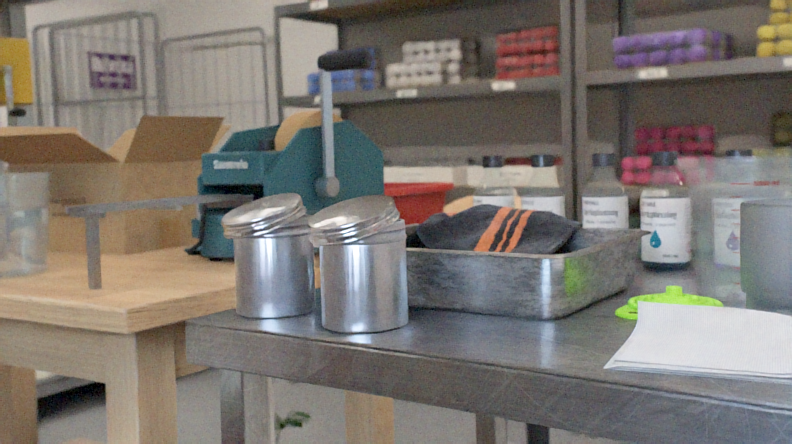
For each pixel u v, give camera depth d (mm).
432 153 4044
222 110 4825
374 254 797
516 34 3413
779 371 622
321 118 1345
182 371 1131
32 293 1110
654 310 771
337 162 1402
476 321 840
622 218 1175
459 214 1103
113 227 1492
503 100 3811
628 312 846
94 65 4586
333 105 4247
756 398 579
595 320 830
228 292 1109
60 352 1164
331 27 4338
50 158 1544
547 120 3697
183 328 1131
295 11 3832
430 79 3493
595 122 3575
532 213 1071
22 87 1901
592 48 3561
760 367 634
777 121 3012
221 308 1100
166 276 1213
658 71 2929
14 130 1703
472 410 702
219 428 3397
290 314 890
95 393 3969
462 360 705
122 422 1079
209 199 1250
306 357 802
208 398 3807
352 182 1434
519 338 763
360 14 4158
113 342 1079
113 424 1089
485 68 3851
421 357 728
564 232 1036
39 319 1077
